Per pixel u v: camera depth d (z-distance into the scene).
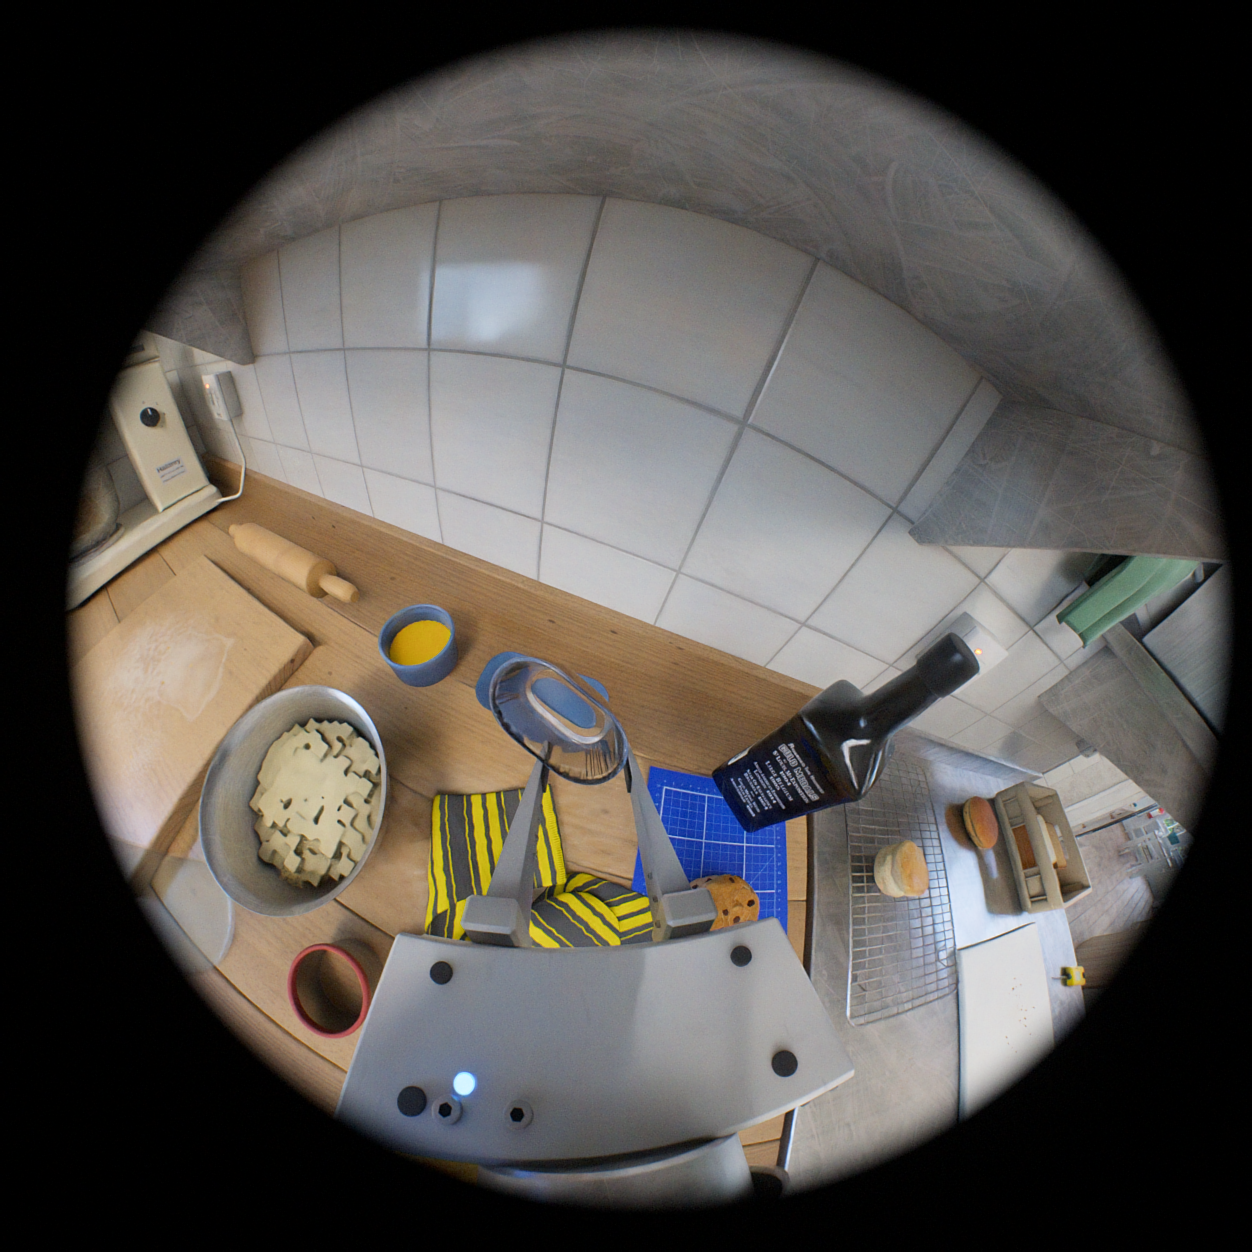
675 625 0.352
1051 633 0.210
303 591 0.272
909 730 0.378
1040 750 0.360
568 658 0.374
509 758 0.272
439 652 0.275
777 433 0.196
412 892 0.160
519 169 0.070
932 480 0.177
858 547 0.236
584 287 0.147
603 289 0.147
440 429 0.240
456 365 0.195
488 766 0.259
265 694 0.186
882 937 0.197
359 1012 0.076
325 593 0.298
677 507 0.257
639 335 0.168
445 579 0.361
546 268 0.138
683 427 0.210
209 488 0.263
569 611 0.346
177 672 0.127
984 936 0.193
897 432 0.166
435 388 0.210
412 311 0.158
